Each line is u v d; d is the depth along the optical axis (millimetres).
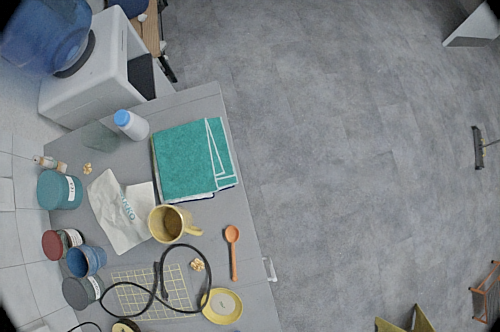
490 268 1368
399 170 1506
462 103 1582
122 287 552
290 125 1552
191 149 570
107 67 569
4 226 380
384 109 1567
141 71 915
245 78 1601
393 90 1589
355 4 1709
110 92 648
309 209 1479
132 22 1191
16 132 488
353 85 1592
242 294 554
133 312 542
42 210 555
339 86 1590
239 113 1566
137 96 734
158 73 1021
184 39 1656
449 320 1322
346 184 1497
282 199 1489
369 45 1644
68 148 610
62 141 614
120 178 596
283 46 1637
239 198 587
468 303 1333
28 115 549
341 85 1591
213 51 1635
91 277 520
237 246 571
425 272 1399
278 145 1535
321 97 1578
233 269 551
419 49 1650
